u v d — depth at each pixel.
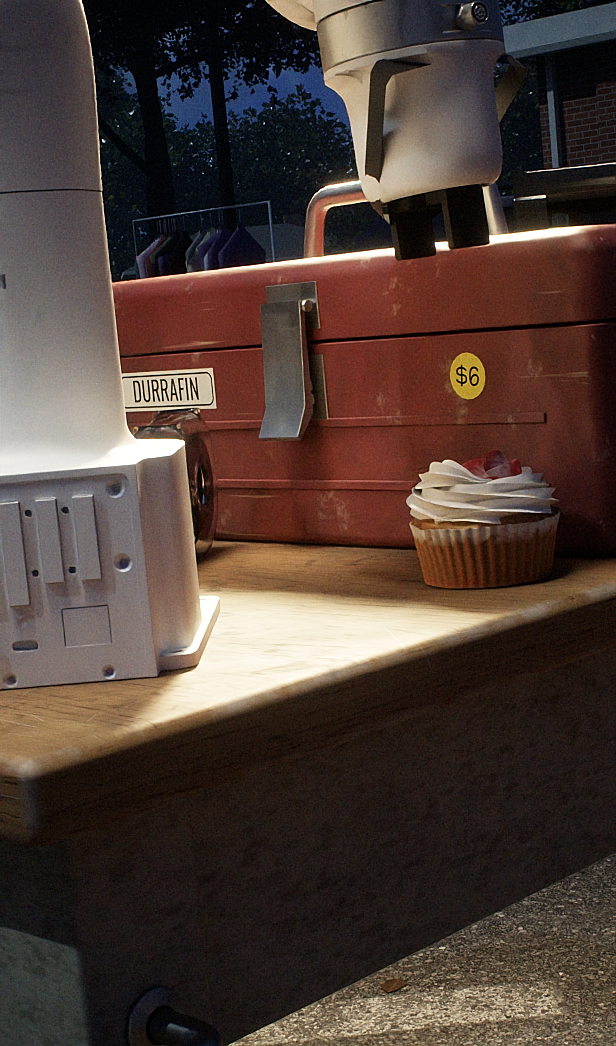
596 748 0.816
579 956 2.317
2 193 0.636
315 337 0.896
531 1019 2.129
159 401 0.993
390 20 0.699
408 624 0.674
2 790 0.519
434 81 0.706
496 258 0.804
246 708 0.573
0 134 0.628
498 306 0.807
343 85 0.736
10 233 0.633
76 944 0.580
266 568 0.857
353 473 0.892
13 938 0.605
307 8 0.757
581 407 0.782
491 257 0.806
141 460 0.623
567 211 3.026
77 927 0.579
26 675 0.617
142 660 0.615
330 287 0.882
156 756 0.545
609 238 0.780
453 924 0.745
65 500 0.607
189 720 0.556
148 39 36.466
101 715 0.563
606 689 0.821
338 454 0.898
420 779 0.725
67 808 0.521
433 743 0.731
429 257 0.835
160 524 0.631
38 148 0.634
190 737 0.555
